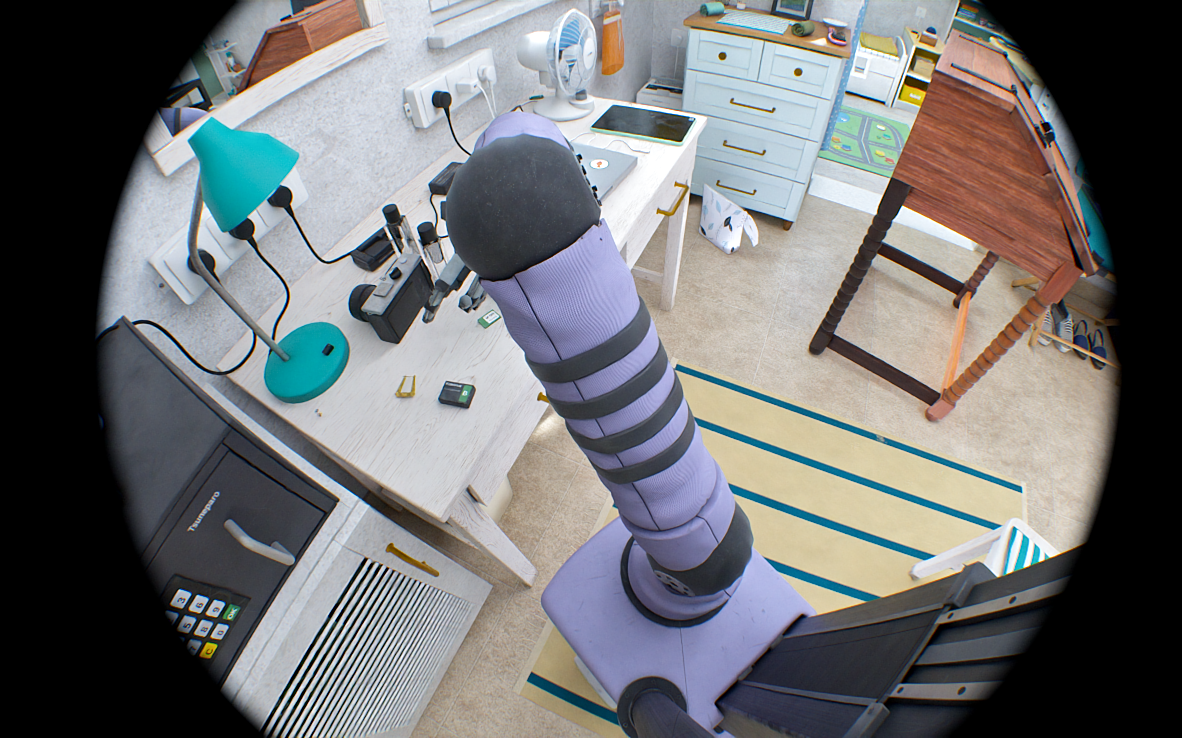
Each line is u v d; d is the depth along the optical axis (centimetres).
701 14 147.5
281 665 40.5
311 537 47.3
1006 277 183.3
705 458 36.0
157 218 47.7
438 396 60.5
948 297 174.1
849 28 152.2
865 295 174.4
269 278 70.7
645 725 30.9
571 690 95.6
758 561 59.1
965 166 83.4
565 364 27.8
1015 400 141.2
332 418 58.3
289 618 42.1
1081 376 146.3
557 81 107.4
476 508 64.0
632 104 116.4
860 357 143.8
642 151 98.5
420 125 89.3
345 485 107.1
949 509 118.4
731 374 151.9
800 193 178.8
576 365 27.7
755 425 139.4
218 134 33.6
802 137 160.0
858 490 124.6
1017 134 70.7
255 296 69.0
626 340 28.0
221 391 67.1
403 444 56.0
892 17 299.6
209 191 34.6
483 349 65.3
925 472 126.5
